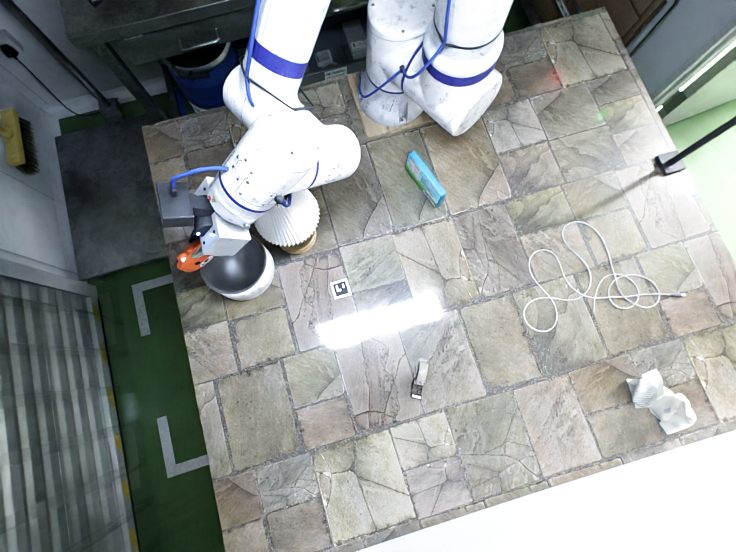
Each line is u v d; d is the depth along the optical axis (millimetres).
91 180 1926
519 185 1069
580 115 1113
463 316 994
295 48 589
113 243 1859
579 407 948
